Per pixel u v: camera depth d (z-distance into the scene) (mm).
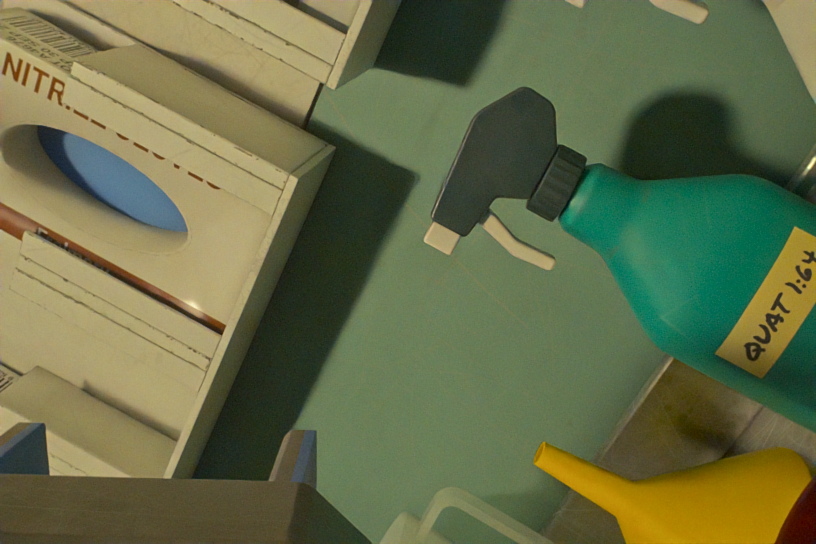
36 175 582
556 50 534
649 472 602
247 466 708
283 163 520
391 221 601
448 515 681
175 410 694
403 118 572
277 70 579
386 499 689
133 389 695
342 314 636
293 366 662
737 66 514
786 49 505
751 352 417
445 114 565
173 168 537
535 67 541
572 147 554
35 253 573
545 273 589
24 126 578
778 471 464
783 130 522
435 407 647
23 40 543
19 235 581
